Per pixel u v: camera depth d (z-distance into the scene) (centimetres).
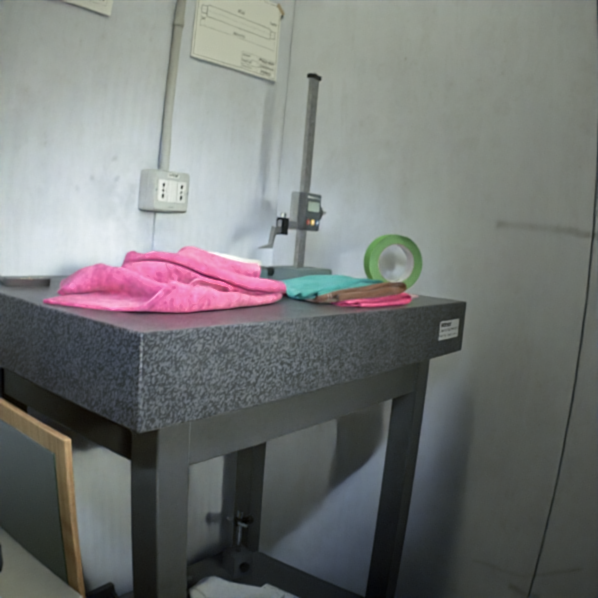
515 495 122.4
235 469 159.0
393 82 137.0
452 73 128.1
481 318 126.9
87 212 113.7
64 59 103.6
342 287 99.1
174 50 122.1
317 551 154.4
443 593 132.5
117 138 116.6
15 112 97.6
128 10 112.8
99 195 115.3
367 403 102.0
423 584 135.8
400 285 101.4
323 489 152.7
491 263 125.1
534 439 120.0
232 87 140.1
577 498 114.1
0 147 96.5
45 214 106.2
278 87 153.2
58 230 108.9
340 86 145.8
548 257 117.6
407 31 134.0
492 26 121.5
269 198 156.4
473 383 128.2
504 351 123.9
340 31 145.0
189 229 135.9
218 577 129.8
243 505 143.6
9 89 95.8
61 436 53.6
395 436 118.6
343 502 149.1
